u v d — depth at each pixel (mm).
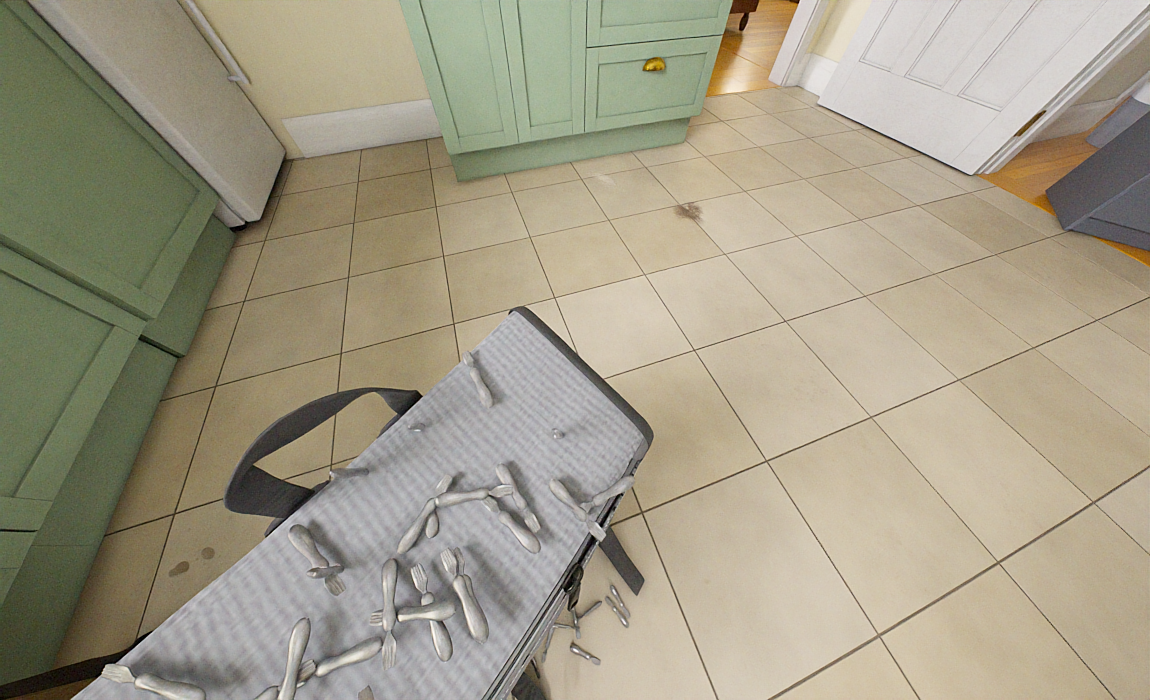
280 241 1194
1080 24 1080
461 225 1242
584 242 1181
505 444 264
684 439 766
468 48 1029
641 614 583
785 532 655
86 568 613
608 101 1301
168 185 927
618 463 269
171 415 803
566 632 569
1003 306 1003
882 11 1521
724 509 680
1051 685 522
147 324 828
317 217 1279
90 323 680
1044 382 848
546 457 263
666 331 948
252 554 209
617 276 1079
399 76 1450
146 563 625
